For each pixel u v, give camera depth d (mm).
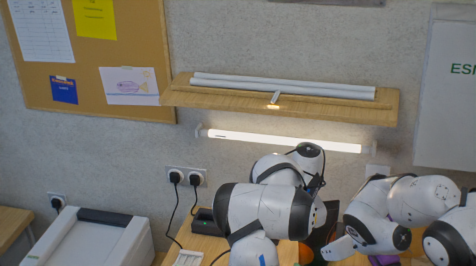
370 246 1548
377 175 1545
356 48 1751
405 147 1888
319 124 1926
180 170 2177
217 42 1862
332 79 1826
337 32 1740
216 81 1820
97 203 2402
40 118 2233
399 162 1924
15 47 2067
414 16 1654
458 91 1579
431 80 1583
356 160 1963
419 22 1659
